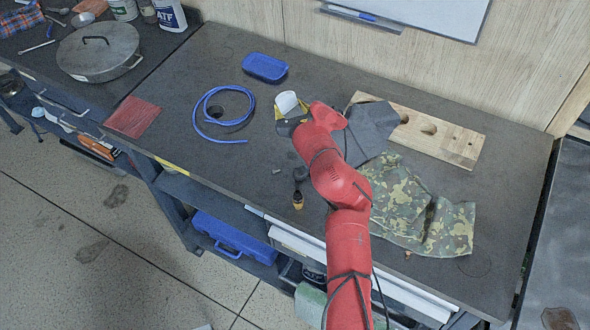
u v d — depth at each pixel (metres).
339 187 0.678
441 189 1.037
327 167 0.697
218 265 1.893
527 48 0.995
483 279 0.899
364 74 1.290
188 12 1.505
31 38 1.513
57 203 2.124
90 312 1.788
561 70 0.991
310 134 0.803
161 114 1.228
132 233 2.006
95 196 2.140
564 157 1.077
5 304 1.821
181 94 1.273
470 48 1.073
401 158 1.094
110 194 2.143
